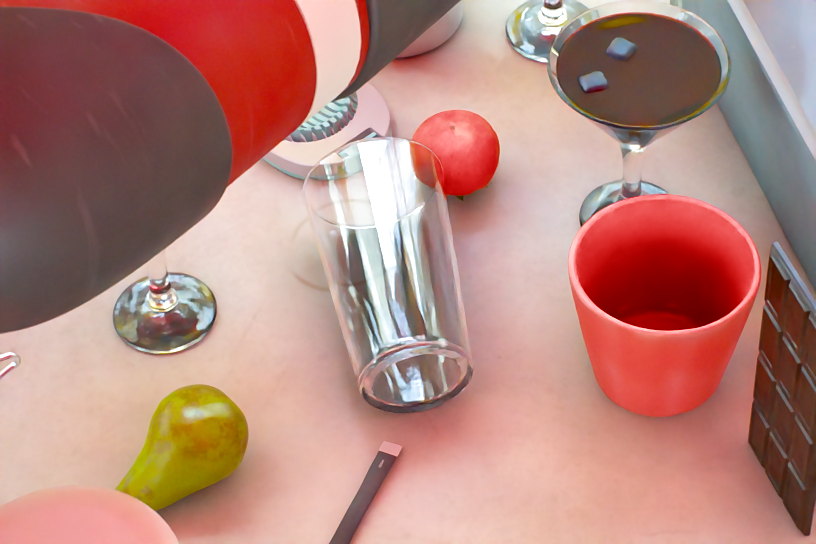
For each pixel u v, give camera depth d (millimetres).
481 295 1377
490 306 1371
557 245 1402
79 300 699
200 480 1255
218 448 1250
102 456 1307
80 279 686
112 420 1324
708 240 1301
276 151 1442
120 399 1334
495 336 1355
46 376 1348
